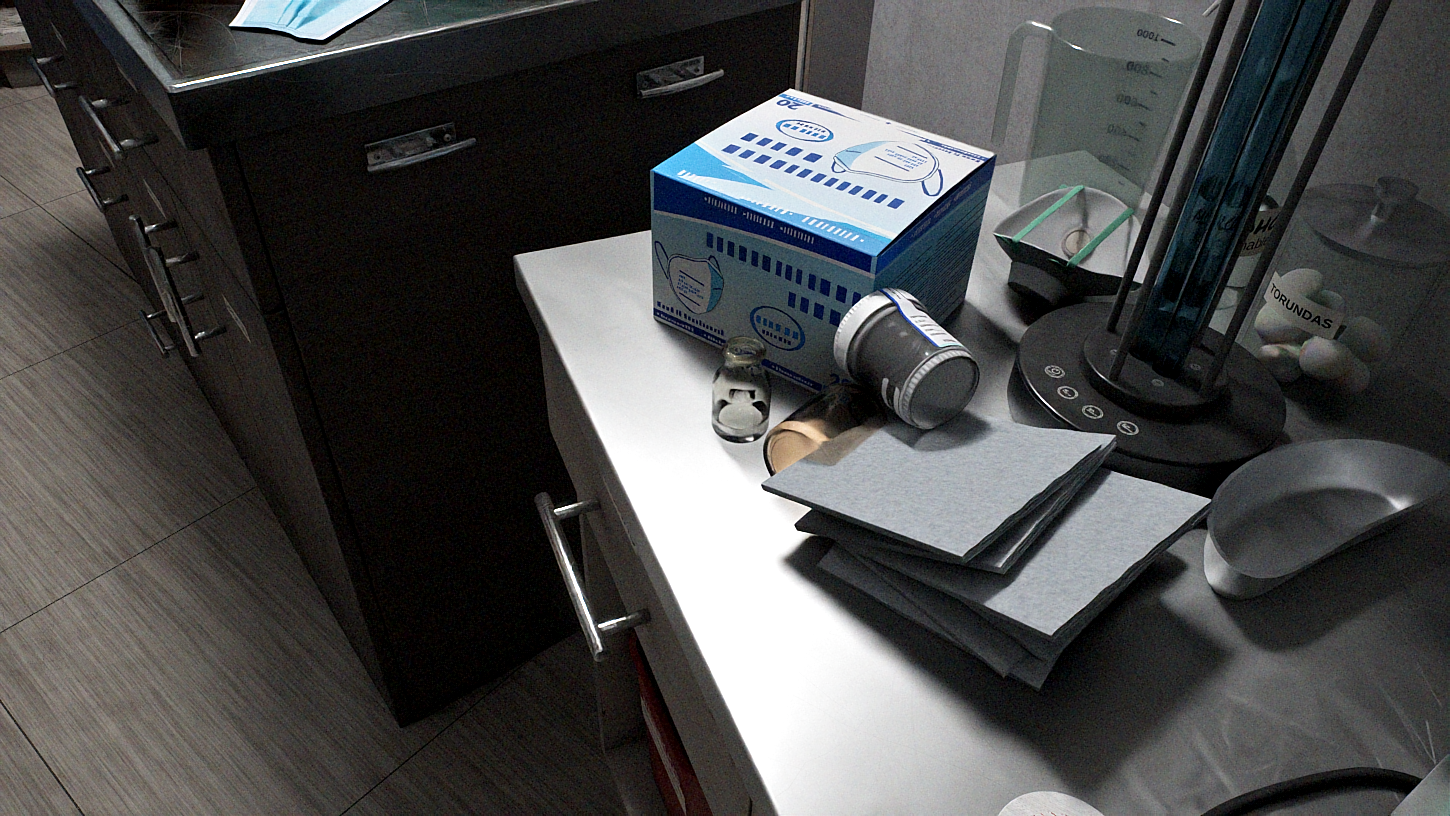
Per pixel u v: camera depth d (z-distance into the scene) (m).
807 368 0.644
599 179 1.048
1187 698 0.487
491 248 1.010
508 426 1.159
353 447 1.038
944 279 0.681
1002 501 0.485
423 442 1.093
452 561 1.224
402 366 1.021
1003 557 0.467
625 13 0.942
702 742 0.602
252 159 0.817
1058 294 0.707
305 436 0.996
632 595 0.703
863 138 0.672
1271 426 0.589
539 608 1.384
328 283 0.920
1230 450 0.571
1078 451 0.520
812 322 0.620
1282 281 0.630
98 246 2.213
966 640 0.496
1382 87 0.673
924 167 0.641
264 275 0.879
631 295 0.731
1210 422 0.589
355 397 1.006
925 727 0.470
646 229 1.127
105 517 1.615
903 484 0.514
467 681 1.372
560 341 0.687
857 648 0.503
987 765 0.457
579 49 0.933
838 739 0.464
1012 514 0.472
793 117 0.694
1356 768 0.455
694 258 0.652
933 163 0.646
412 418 1.065
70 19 1.209
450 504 1.169
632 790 1.188
